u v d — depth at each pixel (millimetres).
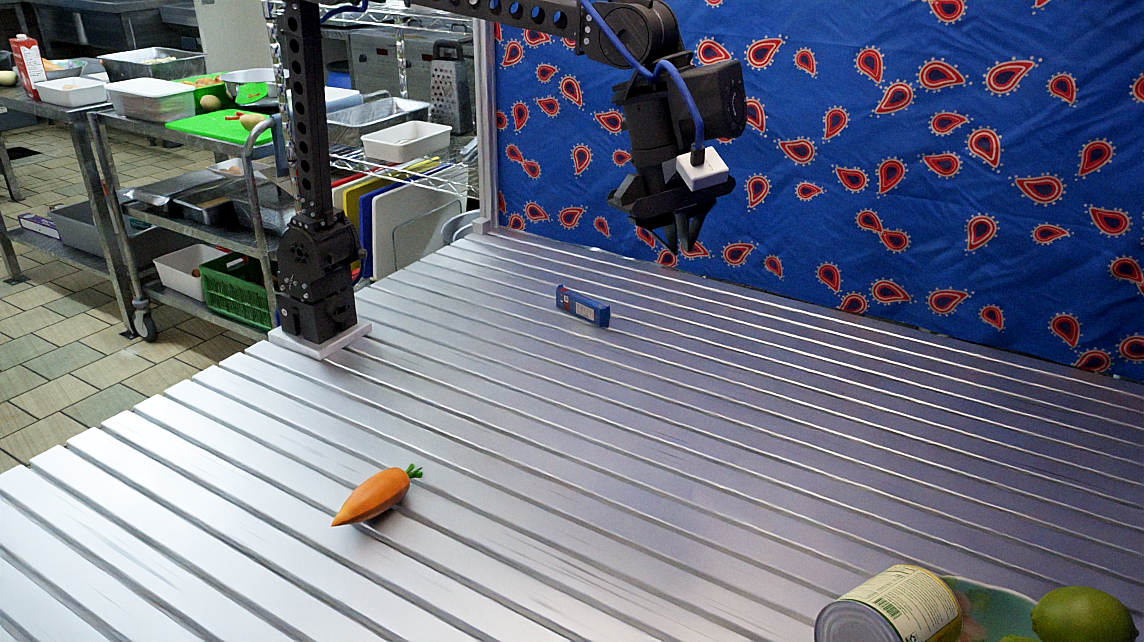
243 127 2321
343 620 757
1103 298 1131
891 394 1119
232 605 772
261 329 2576
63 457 976
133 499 908
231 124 2404
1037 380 1152
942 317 1267
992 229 1174
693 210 831
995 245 1180
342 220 1161
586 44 771
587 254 1556
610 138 1467
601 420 1061
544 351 1216
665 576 810
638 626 762
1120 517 893
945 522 884
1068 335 1177
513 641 737
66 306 3194
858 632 608
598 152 1493
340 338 1214
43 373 2739
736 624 757
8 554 842
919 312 1288
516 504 905
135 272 2798
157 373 2744
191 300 2760
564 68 1453
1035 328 1201
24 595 781
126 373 2743
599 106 1452
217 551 836
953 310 1251
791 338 1259
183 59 2860
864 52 1172
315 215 1119
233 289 2567
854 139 1228
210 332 3009
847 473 959
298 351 1205
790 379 1149
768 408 1082
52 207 3414
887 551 848
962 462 980
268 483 953
